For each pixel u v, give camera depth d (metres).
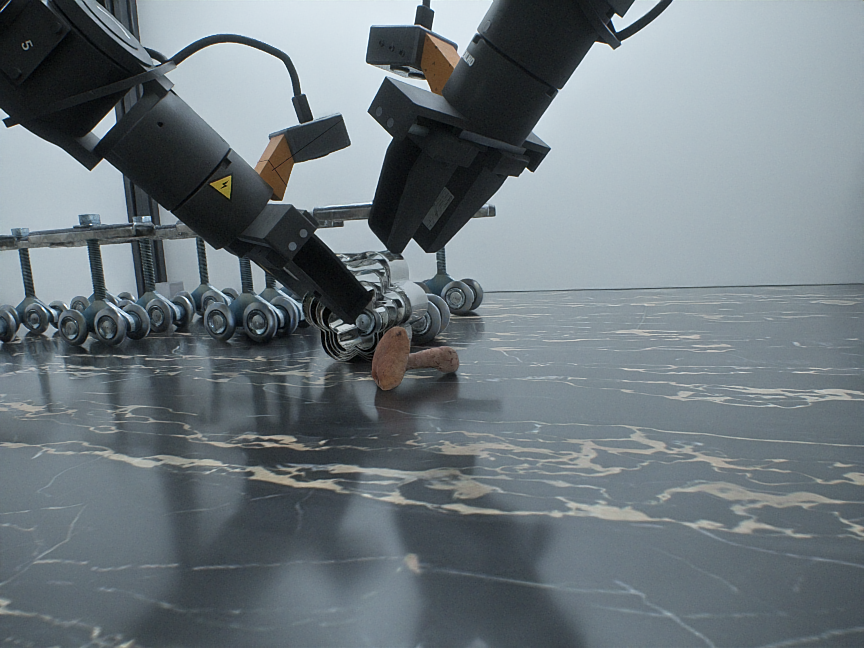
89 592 0.141
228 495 0.195
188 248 1.020
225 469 0.219
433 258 0.866
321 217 0.463
